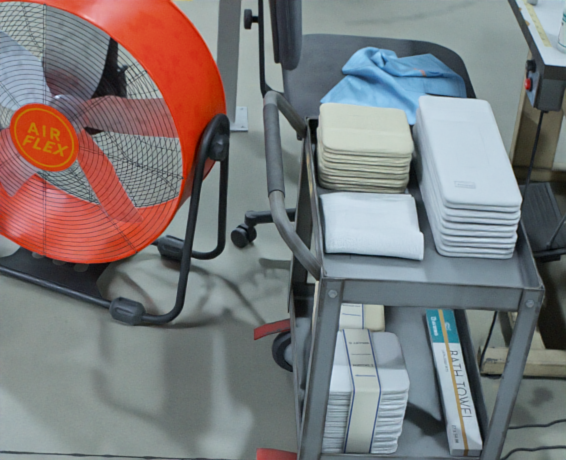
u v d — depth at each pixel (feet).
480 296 6.699
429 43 9.476
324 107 7.599
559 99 7.471
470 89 8.996
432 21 13.253
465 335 8.518
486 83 12.275
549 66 7.041
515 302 6.714
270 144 7.051
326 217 7.201
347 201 7.258
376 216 7.187
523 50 12.863
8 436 8.609
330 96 8.752
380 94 8.778
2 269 9.660
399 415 7.579
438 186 6.995
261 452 7.847
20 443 8.563
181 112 8.263
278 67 12.346
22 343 9.294
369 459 7.596
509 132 11.592
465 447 7.725
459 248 6.990
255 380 9.036
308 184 8.197
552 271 10.033
